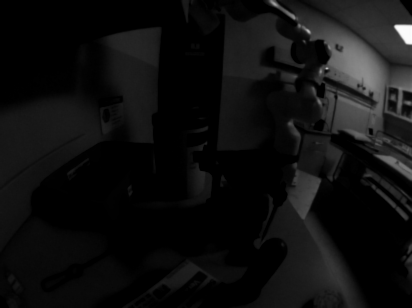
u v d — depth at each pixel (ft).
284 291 0.439
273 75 5.502
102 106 1.666
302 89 1.646
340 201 5.229
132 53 2.215
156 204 0.966
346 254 2.798
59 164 0.961
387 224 2.386
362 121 6.112
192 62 3.888
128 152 1.354
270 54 5.160
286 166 1.973
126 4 0.558
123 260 0.559
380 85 5.080
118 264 0.532
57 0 0.239
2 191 0.352
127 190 0.871
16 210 0.449
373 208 3.289
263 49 5.090
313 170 5.295
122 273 0.495
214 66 3.942
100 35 0.933
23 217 0.500
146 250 0.639
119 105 2.117
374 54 4.320
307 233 0.737
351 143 4.251
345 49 4.636
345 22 3.752
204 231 0.792
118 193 0.759
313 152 4.999
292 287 0.448
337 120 6.161
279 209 0.959
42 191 0.741
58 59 0.776
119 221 0.765
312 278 0.464
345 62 4.933
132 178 0.938
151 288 0.393
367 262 2.181
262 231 0.789
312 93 1.569
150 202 0.978
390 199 4.535
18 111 0.509
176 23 0.957
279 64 5.308
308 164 5.185
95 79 1.423
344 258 2.698
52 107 0.867
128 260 0.566
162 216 0.873
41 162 0.749
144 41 2.582
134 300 0.334
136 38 2.200
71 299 0.279
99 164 1.293
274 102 1.905
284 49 4.808
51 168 0.861
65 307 0.227
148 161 1.224
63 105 1.003
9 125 0.443
